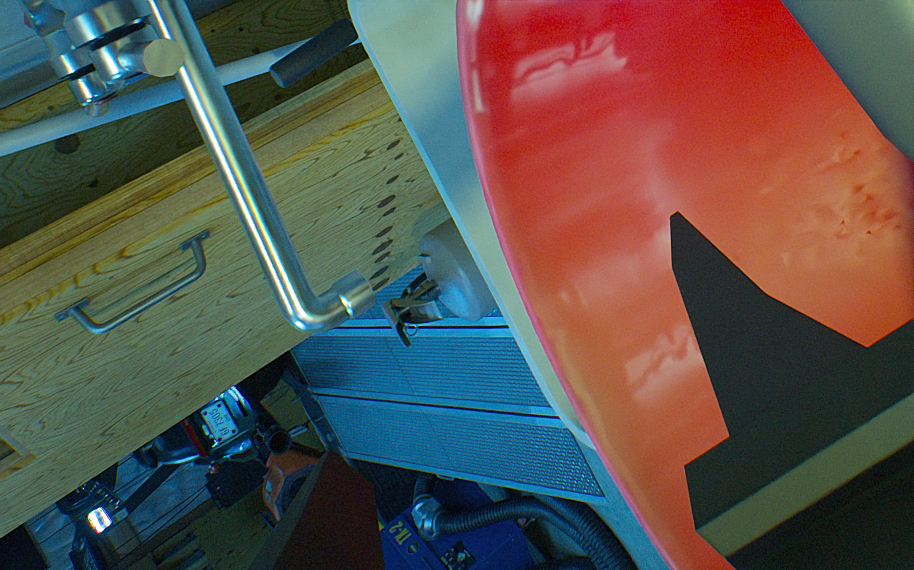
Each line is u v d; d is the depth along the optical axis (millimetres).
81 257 1494
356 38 1200
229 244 1719
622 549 4138
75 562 6452
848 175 339
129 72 491
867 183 340
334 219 1947
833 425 78
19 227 2194
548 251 309
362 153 1796
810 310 337
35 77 1801
